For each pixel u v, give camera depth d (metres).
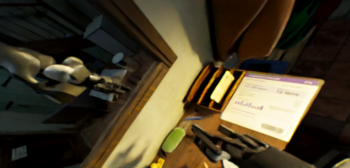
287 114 0.419
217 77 0.542
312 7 0.578
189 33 0.352
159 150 0.604
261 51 0.424
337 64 0.941
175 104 0.505
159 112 0.439
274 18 0.305
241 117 0.482
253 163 0.149
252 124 0.456
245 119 0.473
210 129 0.525
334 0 0.697
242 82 0.531
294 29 0.639
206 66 0.555
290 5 0.280
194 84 0.504
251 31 0.355
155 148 0.566
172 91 0.437
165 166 0.559
